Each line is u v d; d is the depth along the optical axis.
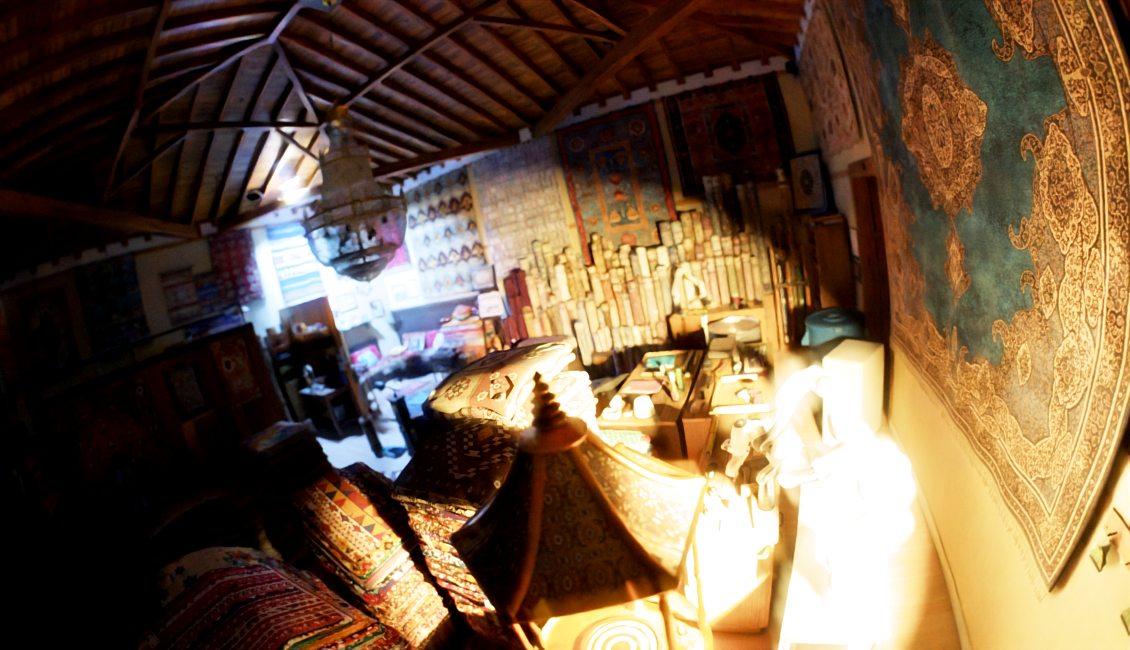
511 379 1.749
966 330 1.432
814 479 1.150
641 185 6.216
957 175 1.319
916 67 1.384
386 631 1.039
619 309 6.055
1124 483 0.313
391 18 3.698
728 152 5.540
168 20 1.708
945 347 1.734
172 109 2.953
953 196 1.400
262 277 6.464
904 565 1.623
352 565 1.609
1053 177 0.640
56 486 1.120
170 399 2.469
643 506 0.894
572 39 4.645
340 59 4.088
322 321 5.961
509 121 6.628
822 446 3.119
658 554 0.774
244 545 2.170
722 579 1.502
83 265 3.030
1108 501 0.361
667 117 5.773
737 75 5.200
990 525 1.053
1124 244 0.365
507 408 1.611
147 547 1.411
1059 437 0.655
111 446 1.766
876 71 1.936
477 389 1.764
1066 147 0.540
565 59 4.974
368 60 4.337
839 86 2.917
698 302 5.292
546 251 6.990
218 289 5.524
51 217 1.566
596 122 6.243
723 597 1.642
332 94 4.832
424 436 5.059
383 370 8.306
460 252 8.055
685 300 5.602
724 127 5.456
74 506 1.281
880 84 1.947
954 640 0.982
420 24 3.925
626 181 6.302
